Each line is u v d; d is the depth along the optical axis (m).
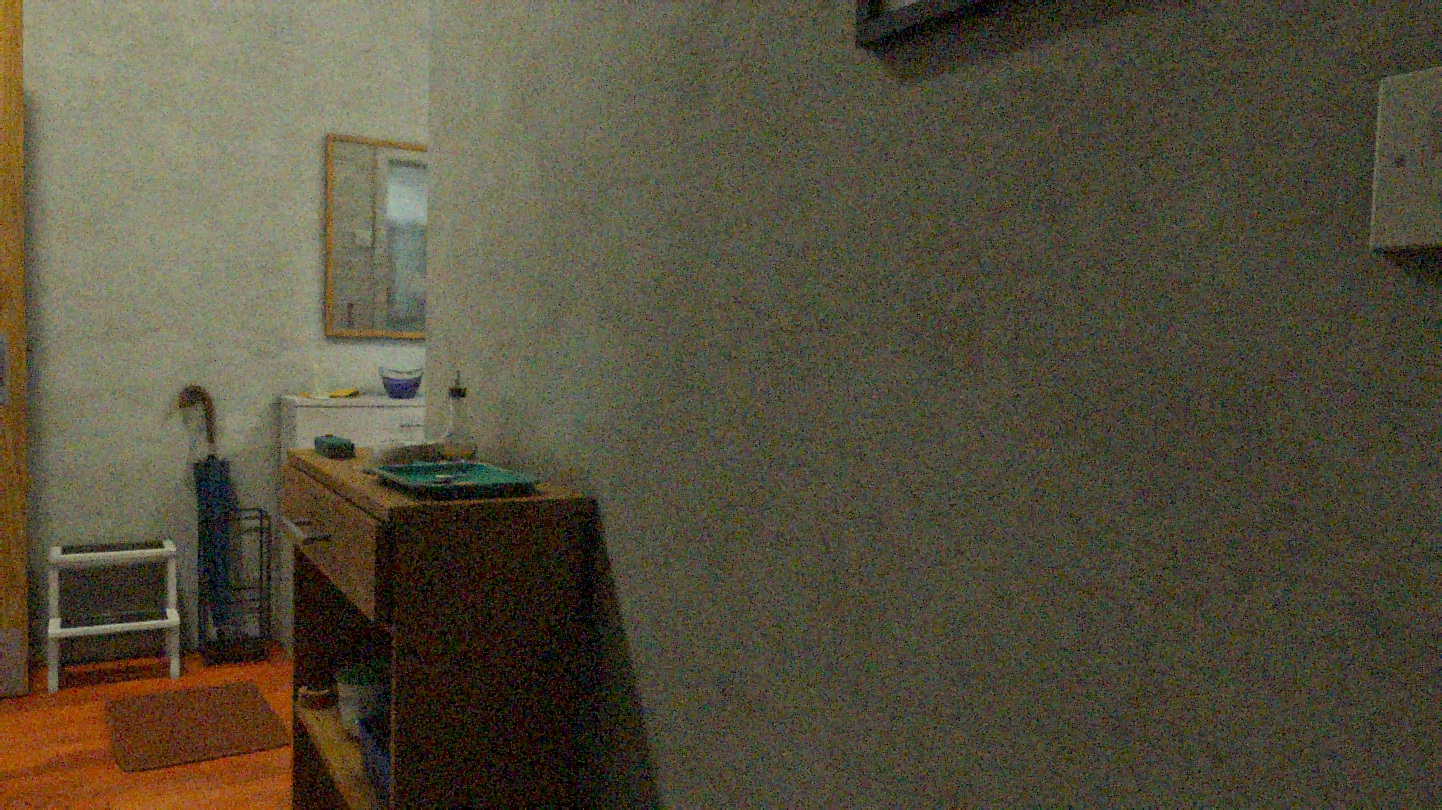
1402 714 0.529
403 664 1.256
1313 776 0.568
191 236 3.529
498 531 1.305
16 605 3.066
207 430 3.557
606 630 1.343
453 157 1.892
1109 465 0.680
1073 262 0.704
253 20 3.582
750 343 1.048
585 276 1.394
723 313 1.092
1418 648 0.523
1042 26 0.726
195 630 3.601
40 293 3.326
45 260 3.327
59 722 2.894
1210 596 0.619
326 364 3.772
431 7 2.007
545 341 1.517
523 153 1.589
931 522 0.824
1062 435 0.713
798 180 0.976
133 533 3.499
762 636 1.032
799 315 0.975
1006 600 0.757
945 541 0.811
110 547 3.362
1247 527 0.599
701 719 1.136
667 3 1.194
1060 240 0.714
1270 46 0.586
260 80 3.605
